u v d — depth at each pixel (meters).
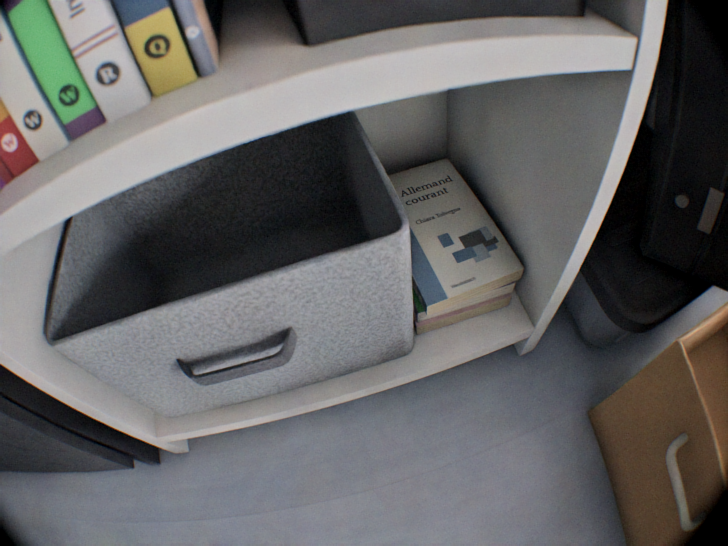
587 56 0.149
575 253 0.300
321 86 0.141
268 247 0.522
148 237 0.474
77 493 0.425
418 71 0.145
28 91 0.115
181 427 0.401
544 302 0.373
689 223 0.262
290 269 0.253
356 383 0.409
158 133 0.135
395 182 0.478
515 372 0.467
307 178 0.477
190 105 0.137
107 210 0.411
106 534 0.388
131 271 0.442
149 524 0.401
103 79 0.128
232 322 0.281
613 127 0.198
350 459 0.439
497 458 0.410
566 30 0.142
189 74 0.146
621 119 0.187
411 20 0.147
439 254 0.412
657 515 0.245
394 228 0.300
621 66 0.156
